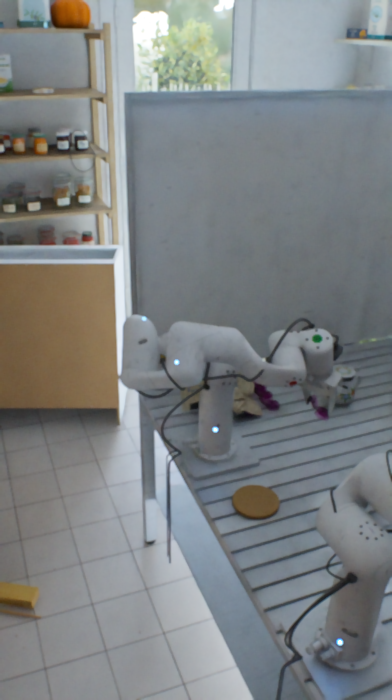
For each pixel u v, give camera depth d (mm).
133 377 1372
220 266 2058
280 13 3593
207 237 1987
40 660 1978
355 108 1967
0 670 1940
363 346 2399
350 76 3936
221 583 1985
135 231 1864
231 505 1594
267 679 1685
